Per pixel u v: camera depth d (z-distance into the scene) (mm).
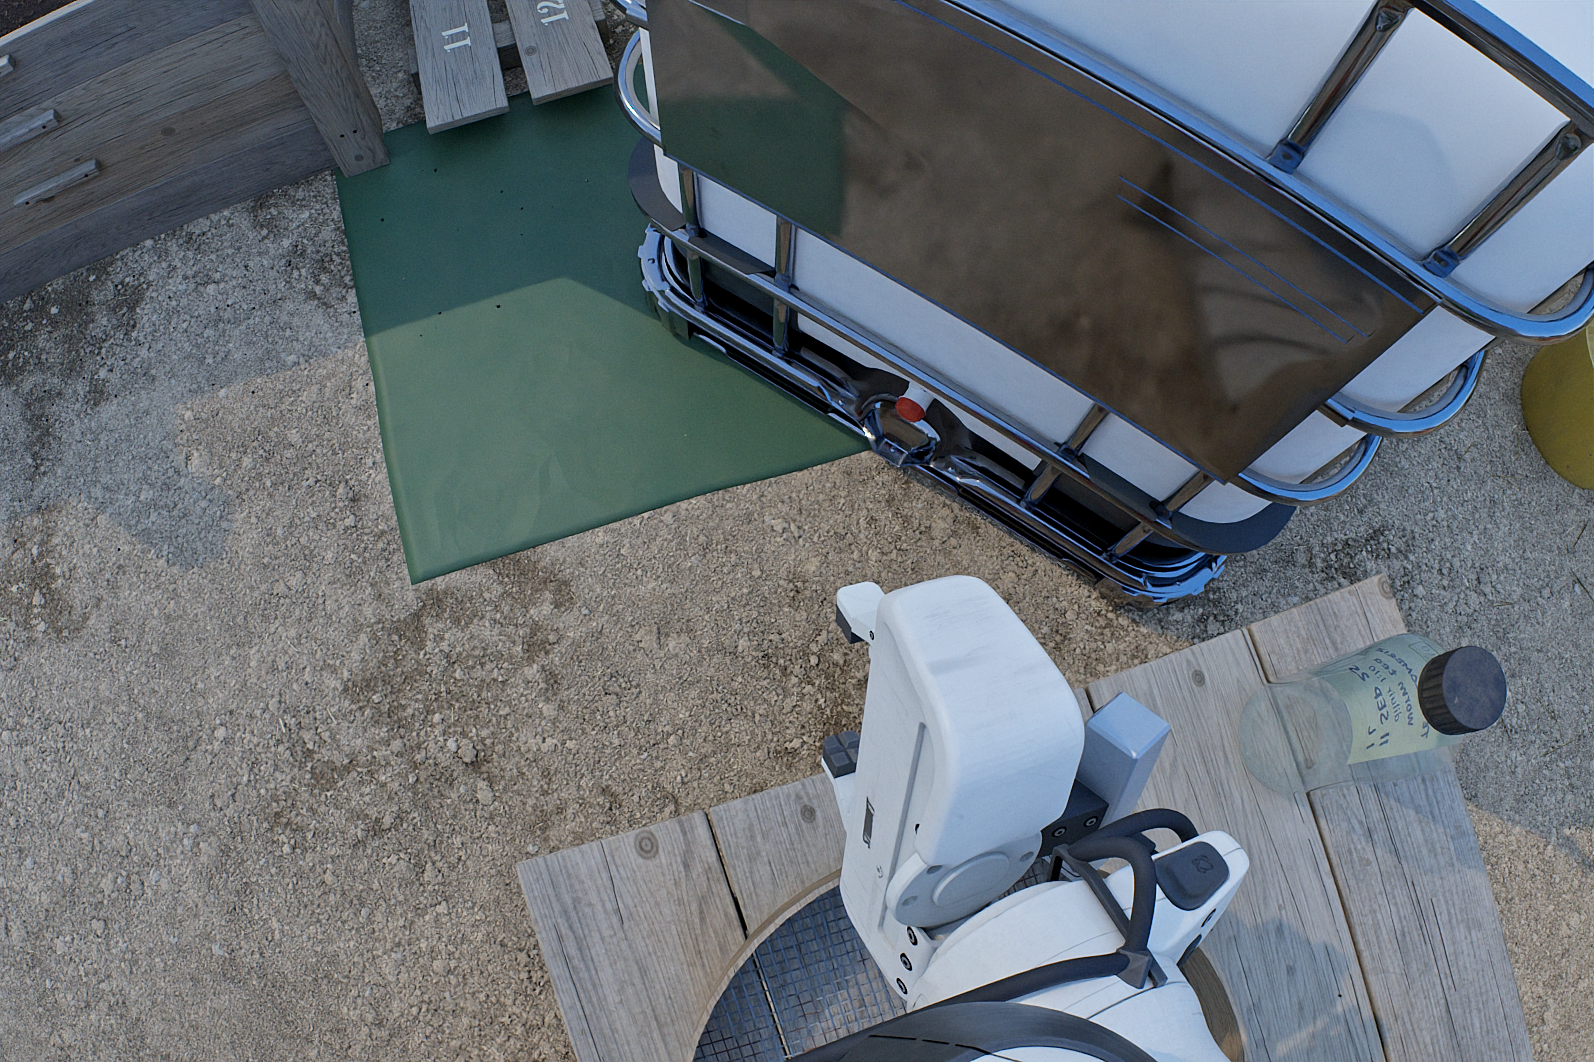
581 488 1624
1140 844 319
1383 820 717
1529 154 552
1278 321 826
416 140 1794
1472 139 593
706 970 680
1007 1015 216
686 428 1656
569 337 1692
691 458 1643
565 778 1509
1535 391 1676
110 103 1386
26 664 1513
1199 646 749
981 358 1261
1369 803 721
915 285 1137
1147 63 716
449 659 1548
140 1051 1358
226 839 1459
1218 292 845
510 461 1633
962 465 1551
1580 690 1589
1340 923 696
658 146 1188
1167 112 712
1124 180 799
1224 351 908
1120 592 1523
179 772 1482
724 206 1293
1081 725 330
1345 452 1163
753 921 690
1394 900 701
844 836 707
